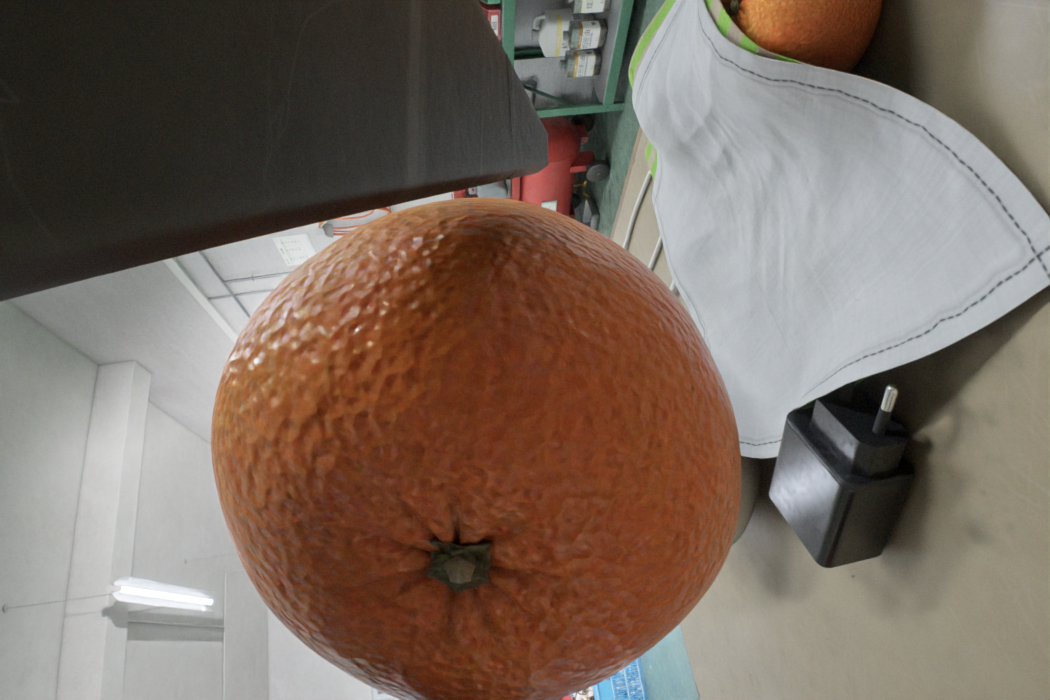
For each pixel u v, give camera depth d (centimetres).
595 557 5.2
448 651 5.7
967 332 15.9
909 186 17.6
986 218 15.2
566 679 5.8
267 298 5.8
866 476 19.2
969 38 15.0
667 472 5.2
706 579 5.9
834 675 26.0
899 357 17.8
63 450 397.1
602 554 5.2
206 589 574.9
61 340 412.0
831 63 18.0
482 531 5.2
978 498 17.0
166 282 380.2
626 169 271.9
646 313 5.5
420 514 5.1
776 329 27.0
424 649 5.7
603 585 5.3
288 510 5.2
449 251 5.2
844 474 19.5
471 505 5.0
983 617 17.2
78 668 355.4
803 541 22.1
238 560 663.1
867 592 23.0
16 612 329.1
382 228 5.7
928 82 16.7
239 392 5.4
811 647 27.8
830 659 26.2
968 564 17.6
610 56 239.1
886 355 18.3
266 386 5.2
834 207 21.5
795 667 29.6
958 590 18.1
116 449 423.0
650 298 5.7
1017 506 15.6
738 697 37.7
